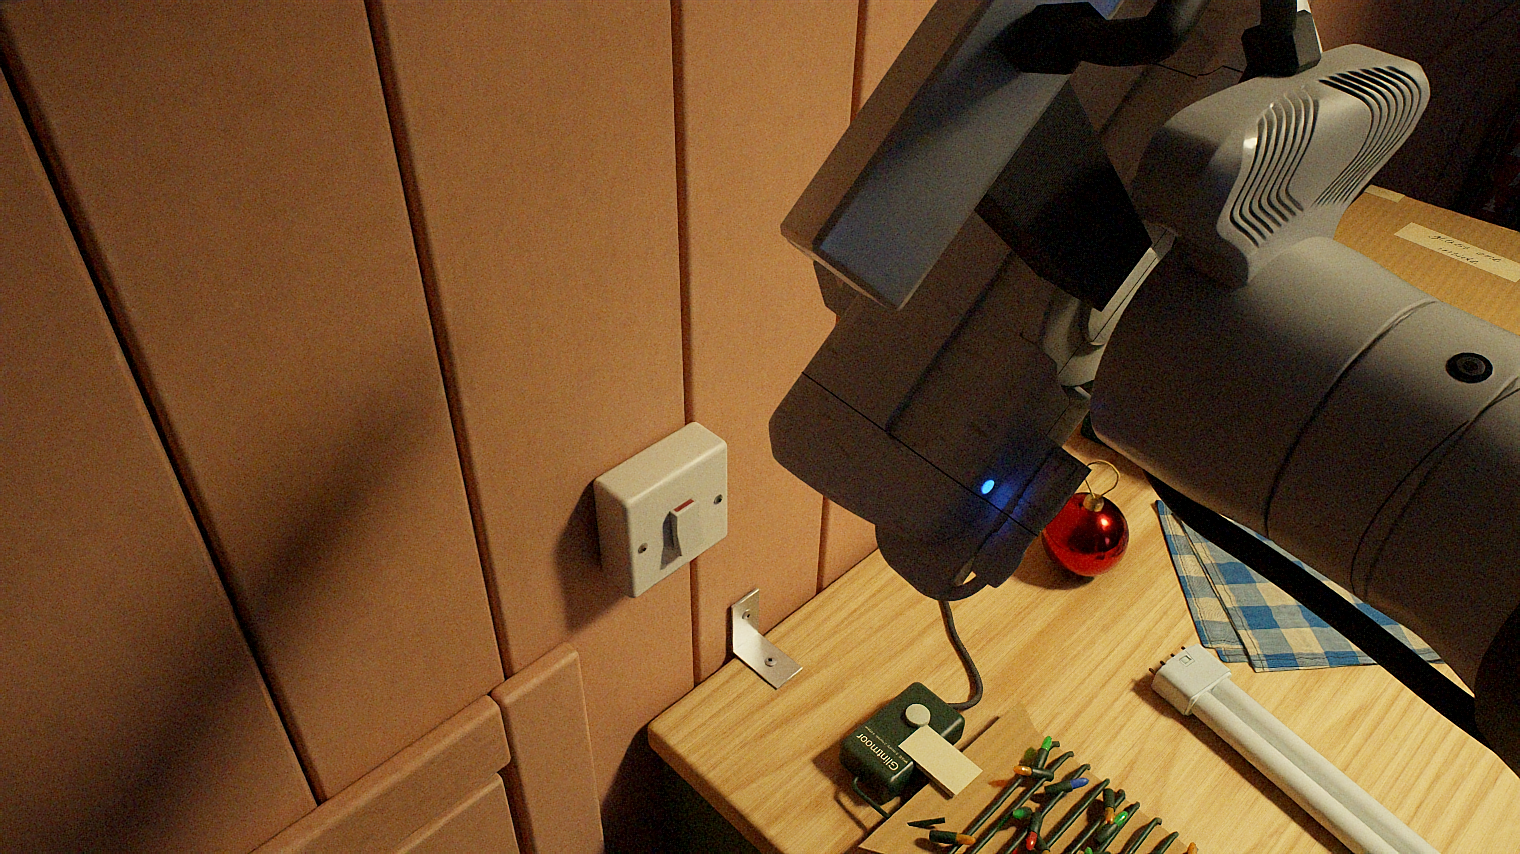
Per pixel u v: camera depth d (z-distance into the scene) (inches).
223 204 14.38
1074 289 11.10
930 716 27.32
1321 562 10.25
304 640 18.91
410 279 16.99
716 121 20.14
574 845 27.70
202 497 16.24
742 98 20.34
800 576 30.93
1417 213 40.08
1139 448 11.34
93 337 13.99
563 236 18.79
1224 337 10.28
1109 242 10.77
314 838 20.60
